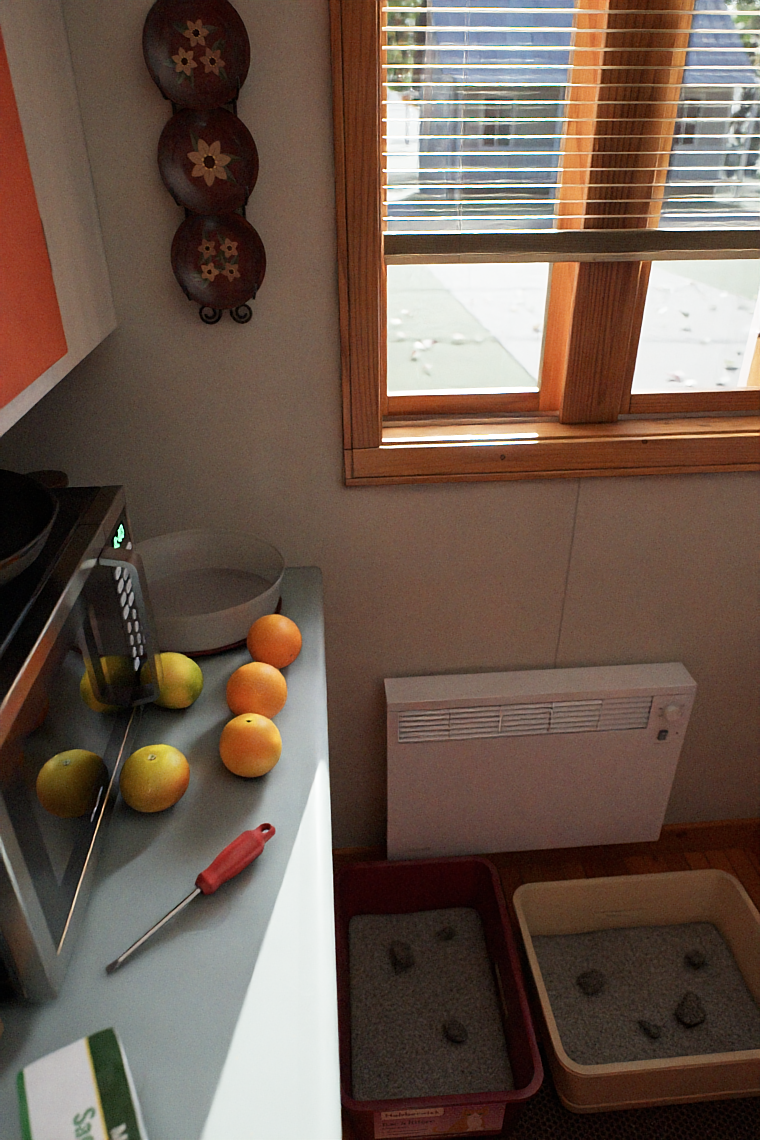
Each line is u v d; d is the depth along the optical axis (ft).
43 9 2.850
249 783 2.949
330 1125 1.923
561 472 4.249
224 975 2.266
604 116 3.622
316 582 4.306
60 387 3.840
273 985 2.239
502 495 4.359
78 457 4.028
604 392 4.304
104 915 2.445
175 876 2.575
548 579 4.671
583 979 4.864
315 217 3.557
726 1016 4.715
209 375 3.876
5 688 1.949
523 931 4.776
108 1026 2.136
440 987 4.874
